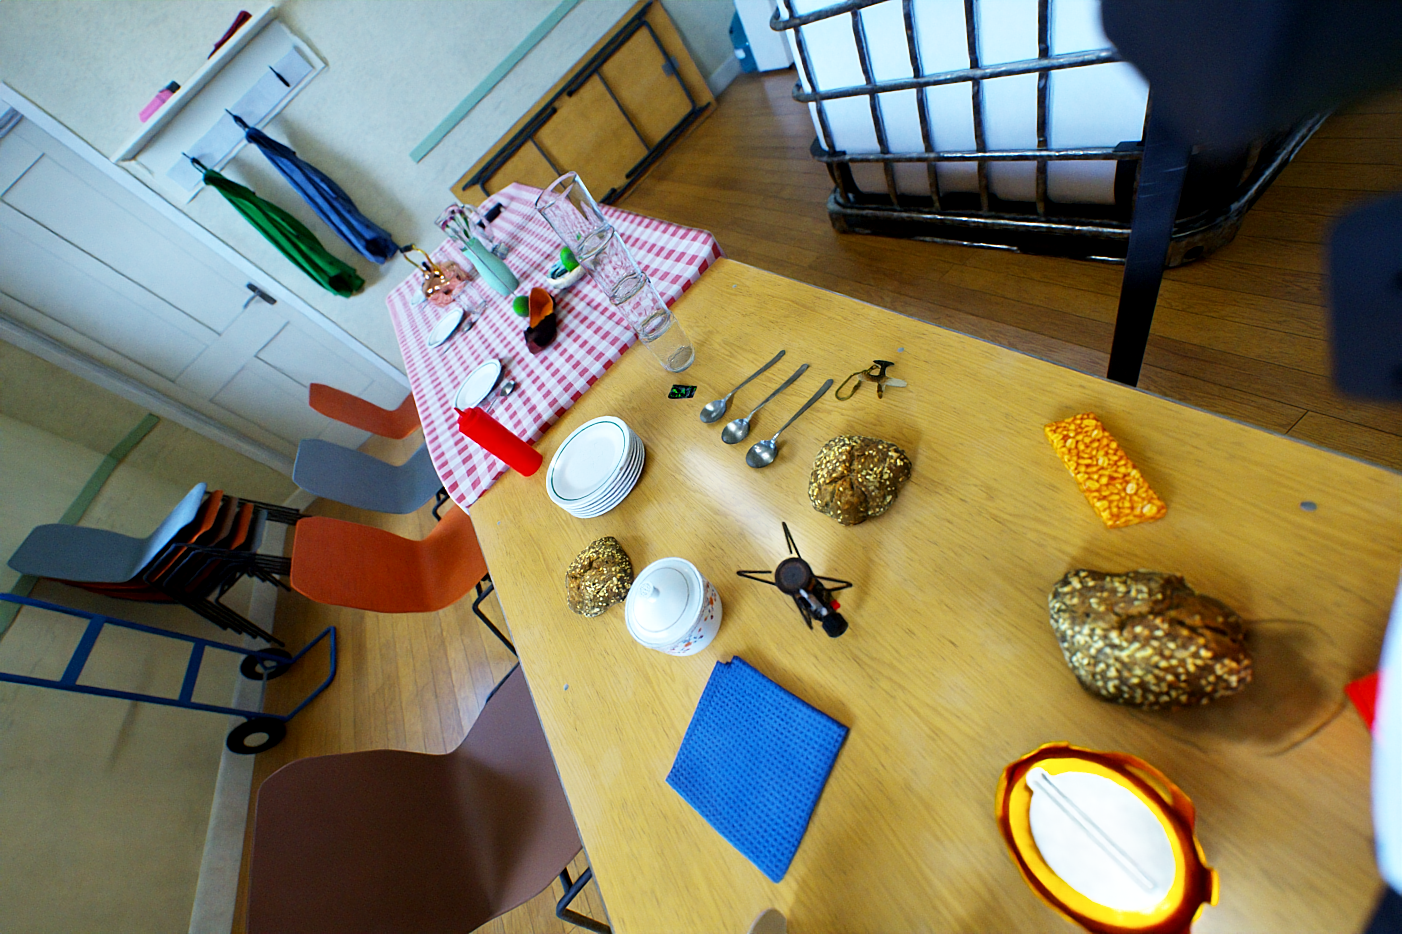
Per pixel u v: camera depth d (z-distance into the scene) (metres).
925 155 1.479
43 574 2.039
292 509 2.760
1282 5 0.072
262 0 2.359
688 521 0.699
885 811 0.421
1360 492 0.374
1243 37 0.078
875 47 1.366
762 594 0.583
